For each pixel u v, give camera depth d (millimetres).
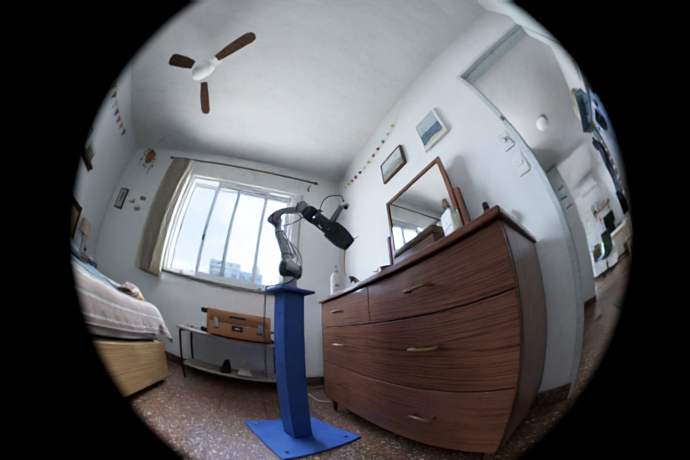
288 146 2238
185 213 1771
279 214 1099
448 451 267
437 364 427
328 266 2258
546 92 692
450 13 624
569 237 395
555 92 602
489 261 379
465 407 283
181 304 1317
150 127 1243
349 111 1868
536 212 575
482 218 398
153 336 580
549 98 730
